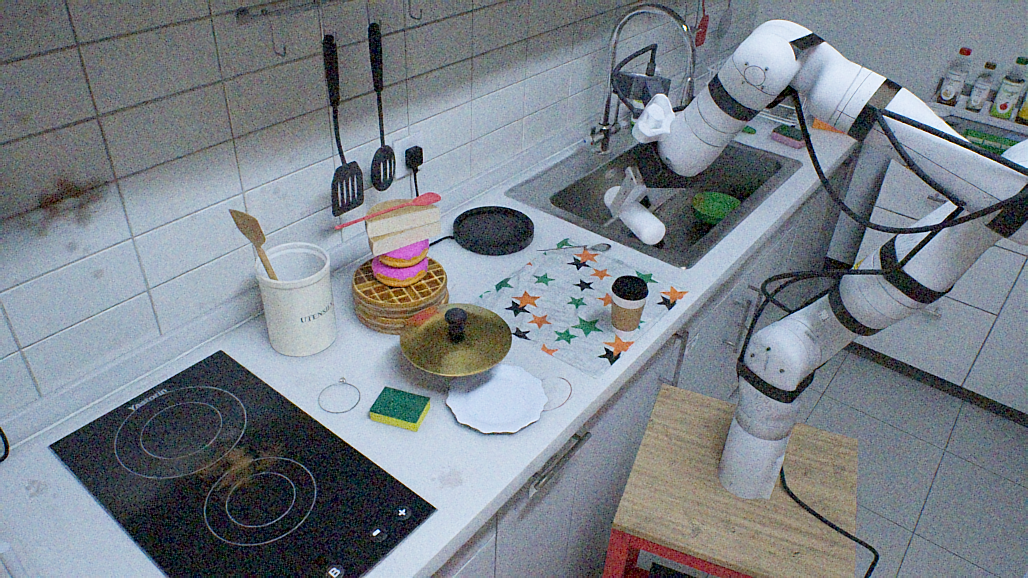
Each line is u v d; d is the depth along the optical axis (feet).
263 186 4.198
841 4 8.630
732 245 5.359
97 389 3.765
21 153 3.100
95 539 3.111
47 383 3.589
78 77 3.170
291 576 2.991
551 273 4.954
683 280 4.952
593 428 4.529
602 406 4.506
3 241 3.175
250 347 4.202
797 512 3.912
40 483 3.340
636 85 3.284
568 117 6.591
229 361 4.066
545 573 4.878
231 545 3.099
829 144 6.994
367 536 3.167
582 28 6.219
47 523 3.164
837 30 8.781
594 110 6.917
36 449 3.506
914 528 6.707
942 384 8.260
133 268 3.734
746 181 6.898
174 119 3.606
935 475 7.250
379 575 3.035
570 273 4.960
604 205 6.673
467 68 5.231
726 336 6.405
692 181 3.260
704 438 4.339
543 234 5.381
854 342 8.739
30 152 3.128
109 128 3.365
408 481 3.450
